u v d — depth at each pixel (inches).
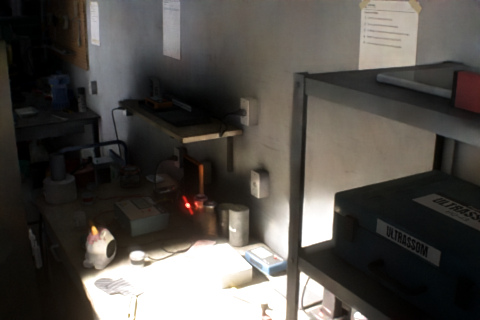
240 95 84.46
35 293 109.64
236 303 68.79
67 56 179.38
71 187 99.52
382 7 55.70
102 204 99.05
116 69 136.79
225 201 94.84
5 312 107.26
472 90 29.07
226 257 75.51
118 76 136.18
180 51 101.19
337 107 64.92
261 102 79.51
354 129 62.93
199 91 96.81
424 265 35.03
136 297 69.75
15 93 190.07
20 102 175.12
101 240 76.40
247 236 83.85
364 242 40.16
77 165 150.44
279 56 73.63
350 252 41.83
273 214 81.65
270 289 72.04
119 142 123.55
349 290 38.59
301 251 44.30
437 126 29.36
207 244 83.74
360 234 40.44
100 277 74.34
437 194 42.23
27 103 173.47
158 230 88.43
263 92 78.61
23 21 214.09
